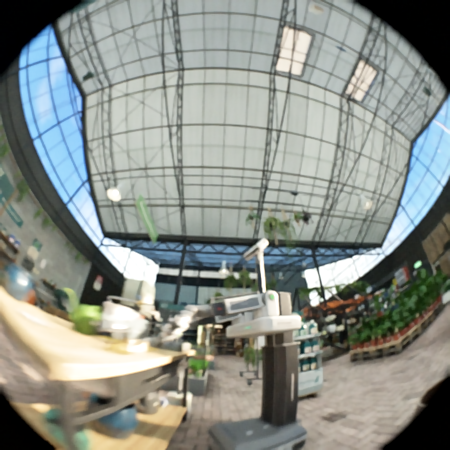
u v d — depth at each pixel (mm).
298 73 3453
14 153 1628
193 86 4104
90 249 6198
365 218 6250
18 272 303
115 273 8313
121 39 1916
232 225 6952
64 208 4381
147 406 719
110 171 5633
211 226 7003
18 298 274
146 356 477
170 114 4652
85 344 306
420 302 1644
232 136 5089
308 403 1068
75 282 4957
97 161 5417
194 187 6122
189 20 1797
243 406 1340
